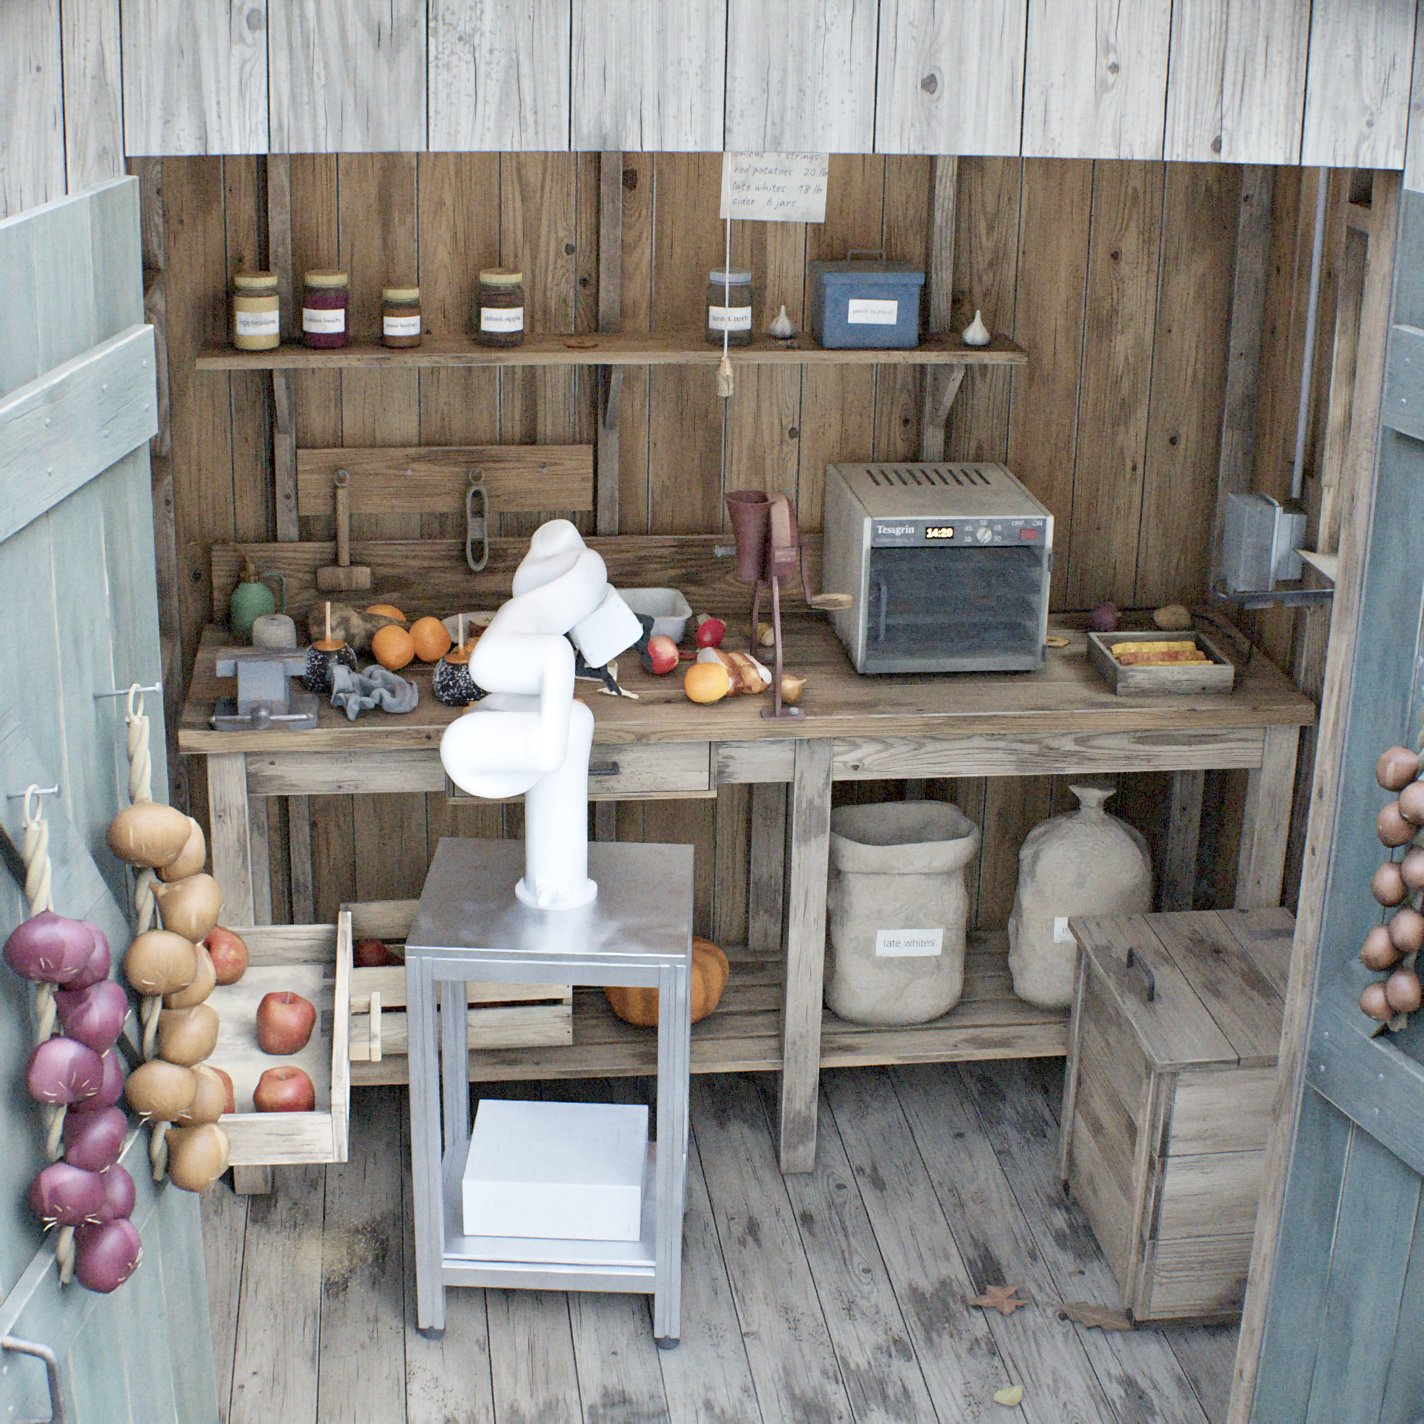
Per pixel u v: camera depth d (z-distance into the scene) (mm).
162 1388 2308
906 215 4200
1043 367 4330
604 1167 3692
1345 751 2458
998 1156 4236
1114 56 2176
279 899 4488
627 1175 3671
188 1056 2108
